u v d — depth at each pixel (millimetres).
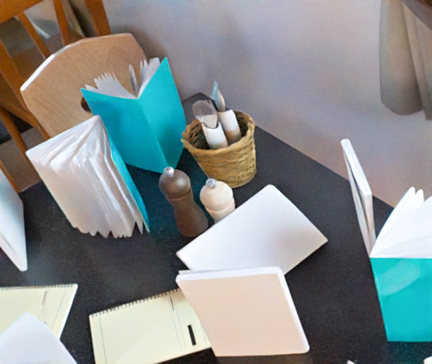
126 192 1402
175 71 2659
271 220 1308
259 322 1118
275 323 1115
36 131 3166
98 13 2356
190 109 1727
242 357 1187
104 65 1899
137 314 1295
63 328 1319
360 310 1202
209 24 2191
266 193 1323
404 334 1127
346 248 1305
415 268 1007
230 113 1413
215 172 1454
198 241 1271
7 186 1538
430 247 1005
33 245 1501
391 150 1805
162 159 1540
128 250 1427
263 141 1578
